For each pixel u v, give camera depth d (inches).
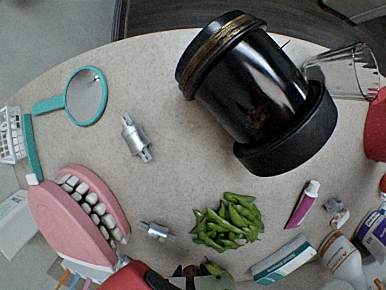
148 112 7.35
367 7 14.94
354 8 19.94
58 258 11.10
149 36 6.23
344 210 9.78
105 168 8.09
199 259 10.56
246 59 3.36
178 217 9.17
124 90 6.96
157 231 8.45
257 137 4.35
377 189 10.23
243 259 10.84
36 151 7.42
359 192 9.85
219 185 8.61
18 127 6.56
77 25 15.34
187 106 7.36
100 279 8.79
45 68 11.70
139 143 6.67
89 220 5.68
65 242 5.35
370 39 31.50
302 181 8.86
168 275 11.34
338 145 8.28
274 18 33.30
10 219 4.29
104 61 6.40
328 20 31.80
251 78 3.51
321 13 31.14
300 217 8.98
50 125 7.10
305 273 11.09
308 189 8.34
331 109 3.36
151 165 8.13
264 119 3.90
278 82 3.47
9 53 4.56
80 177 7.12
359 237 10.88
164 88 7.06
